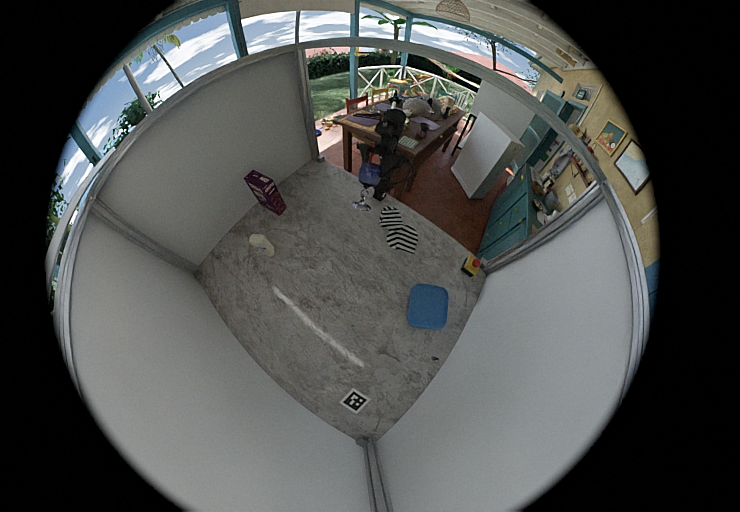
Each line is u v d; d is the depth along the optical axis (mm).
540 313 264
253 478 95
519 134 1244
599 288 94
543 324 234
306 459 231
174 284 451
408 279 704
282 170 863
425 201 1928
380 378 552
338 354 590
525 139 1870
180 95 199
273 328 620
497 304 493
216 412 205
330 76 4594
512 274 495
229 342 523
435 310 650
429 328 601
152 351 174
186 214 519
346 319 643
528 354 229
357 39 261
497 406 202
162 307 310
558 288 234
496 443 118
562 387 83
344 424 470
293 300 667
